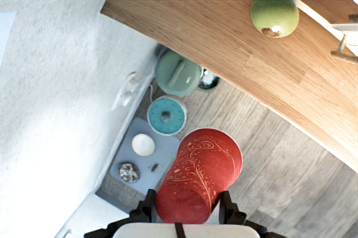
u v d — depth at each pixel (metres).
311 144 1.395
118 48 0.716
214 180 0.250
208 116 1.450
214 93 1.408
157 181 1.613
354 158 0.477
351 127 0.461
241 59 0.465
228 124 1.444
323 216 1.515
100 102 0.840
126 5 0.468
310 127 0.478
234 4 0.437
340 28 0.336
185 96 1.439
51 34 0.370
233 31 0.452
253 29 0.445
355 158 0.477
